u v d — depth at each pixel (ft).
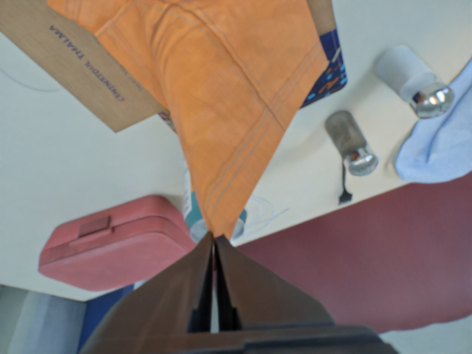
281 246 3.315
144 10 0.617
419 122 1.235
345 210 3.174
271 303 0.217
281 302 0.218
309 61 0.739
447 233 2.711
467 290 2.540
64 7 0.695
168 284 0.248
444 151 1.428
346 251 3.011
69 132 1.013
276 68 0.640
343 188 1.499
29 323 5.801
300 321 0.193
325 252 3.098
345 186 1.494
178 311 0.205
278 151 1.259
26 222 1.380
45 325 6.953
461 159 1.401
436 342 2.743
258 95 0.574
